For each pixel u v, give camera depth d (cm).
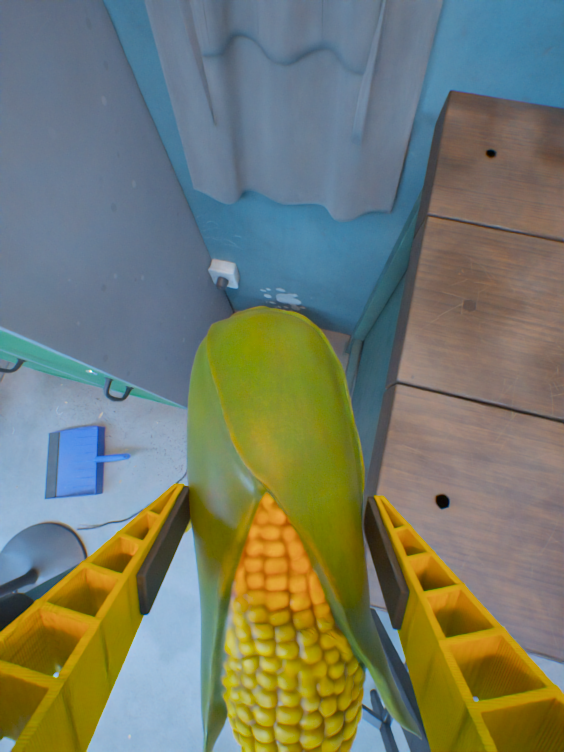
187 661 101.6
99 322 54.9
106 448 117.2
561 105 40.1
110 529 110.9
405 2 33.2
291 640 7.2
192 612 104.7
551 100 39.8
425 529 27.8
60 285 45.3
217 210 74.8
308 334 10.7
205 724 7.7
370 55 35.8
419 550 7.9
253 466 7.9
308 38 37.9
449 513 28.0
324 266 85.5
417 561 7.4
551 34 34.4
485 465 28.9
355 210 59.7
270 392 8.7
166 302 75.6
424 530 27.8
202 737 97.1
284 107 44.9
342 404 10.4
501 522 27.8
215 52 38.9
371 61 36.1
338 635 7.6
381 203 59.6
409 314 32.4
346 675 7.5
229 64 41.9
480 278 33.1
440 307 32.4
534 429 29.5
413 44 36.9
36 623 5.6
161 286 71.7
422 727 28.8
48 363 71.5
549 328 31.7
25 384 123.4
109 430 118.7
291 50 38.2
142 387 74.1
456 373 30.9
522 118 37.5
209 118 47.0
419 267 33.5
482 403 31.0
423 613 6.1
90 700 5.3
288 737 6.9
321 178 57.6
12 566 106.3
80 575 6.5
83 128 42.9
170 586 106.5
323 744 7.1
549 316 32.0
